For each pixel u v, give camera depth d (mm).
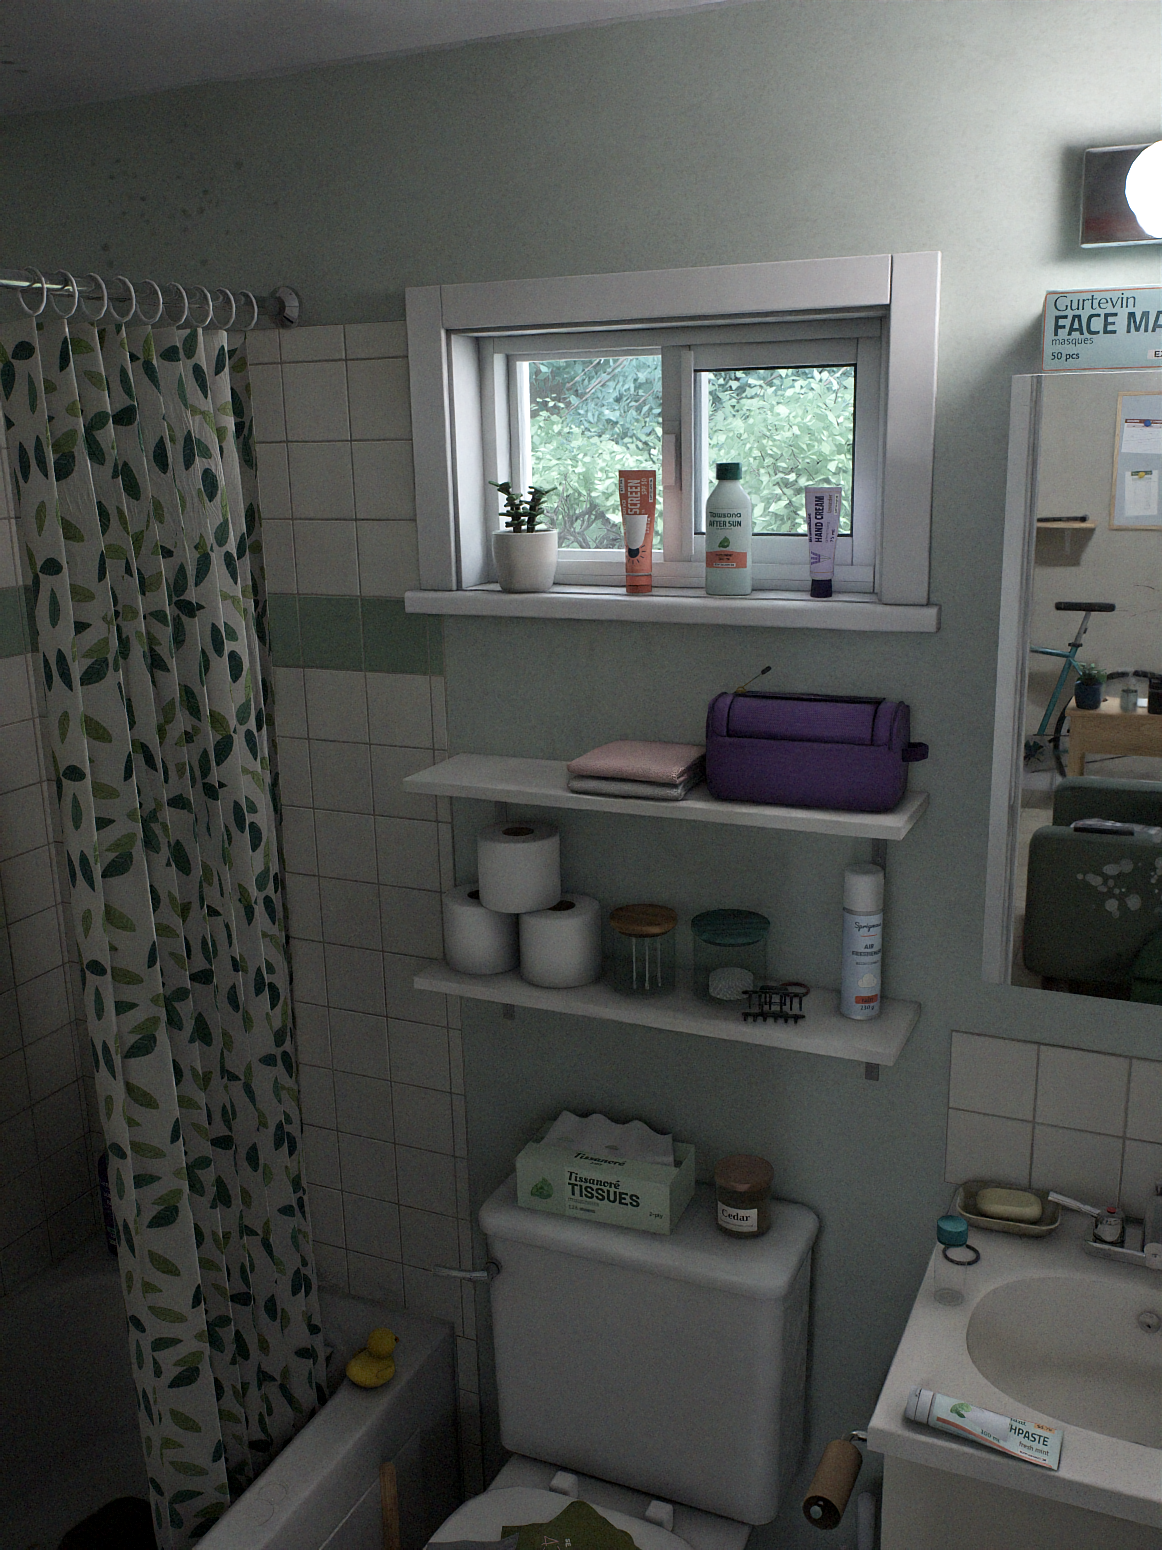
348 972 2190
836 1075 1894
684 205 1701
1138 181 1381
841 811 1668
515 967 1960
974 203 1568
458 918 1930
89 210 2060
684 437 1832
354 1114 2254
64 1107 2458
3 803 2276
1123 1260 1676
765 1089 1944
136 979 1775
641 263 1740
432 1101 2182
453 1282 2253
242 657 1903
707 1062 1971
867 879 1721
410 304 1868
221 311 1833
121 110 1996
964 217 1576
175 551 1784
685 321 1735
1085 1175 1776
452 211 1826
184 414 1782
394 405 1921
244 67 1872
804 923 1861
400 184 1847
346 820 2121
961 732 1715
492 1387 2281
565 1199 1920
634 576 1847
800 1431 1975
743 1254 1825
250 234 1958
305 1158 2321
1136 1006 1706
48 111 2048
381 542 1981
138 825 1722
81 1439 2406
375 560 1992
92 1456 2398
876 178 1604
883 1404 1447
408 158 1834
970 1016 1796
